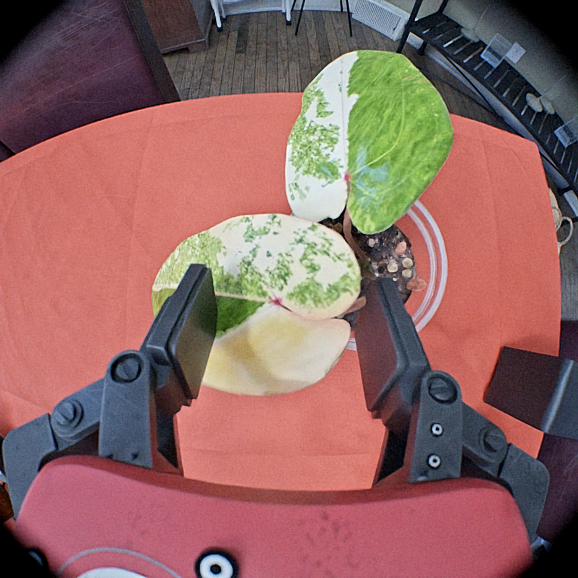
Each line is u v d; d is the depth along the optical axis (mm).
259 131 251
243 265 101
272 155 250
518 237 240
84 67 214
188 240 138
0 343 250
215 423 240
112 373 56
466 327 238
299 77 1052
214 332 101
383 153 85
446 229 243
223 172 250
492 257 240
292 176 116
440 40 707
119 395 50
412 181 76
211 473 237
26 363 247
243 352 94
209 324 93
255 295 96
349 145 96
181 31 908
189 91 1063
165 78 309
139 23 198
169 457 59
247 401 240
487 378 235
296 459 236
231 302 102
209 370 106
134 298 247
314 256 86
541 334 233
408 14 877
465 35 692
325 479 234
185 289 77
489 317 238
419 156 76
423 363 60
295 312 85
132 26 190
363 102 96
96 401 53
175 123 254
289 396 239
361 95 98
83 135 258
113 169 254
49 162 258
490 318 237
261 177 249
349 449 235
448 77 1041
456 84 1038
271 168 249
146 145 254
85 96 261
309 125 116
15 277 253
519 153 242
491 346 236
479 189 244
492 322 237
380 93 91
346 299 78
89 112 293
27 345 248
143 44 226
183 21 844
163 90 313
